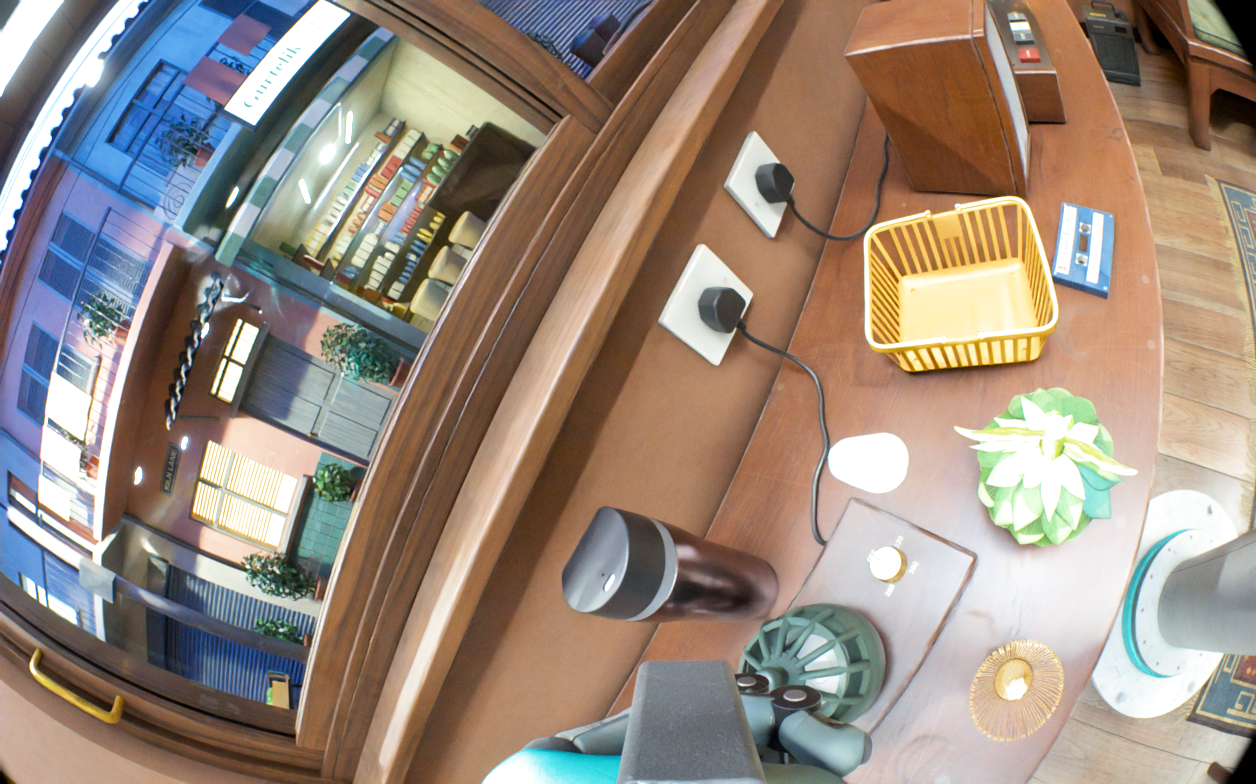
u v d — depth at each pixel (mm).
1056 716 147
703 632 418
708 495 474
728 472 485
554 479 360
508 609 358
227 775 221
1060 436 154
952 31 204
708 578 303
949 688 228
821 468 398
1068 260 248
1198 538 252
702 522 478
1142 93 429
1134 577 385
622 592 254
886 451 356
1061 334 252
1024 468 187
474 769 369
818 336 464
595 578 270
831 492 385
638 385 390
